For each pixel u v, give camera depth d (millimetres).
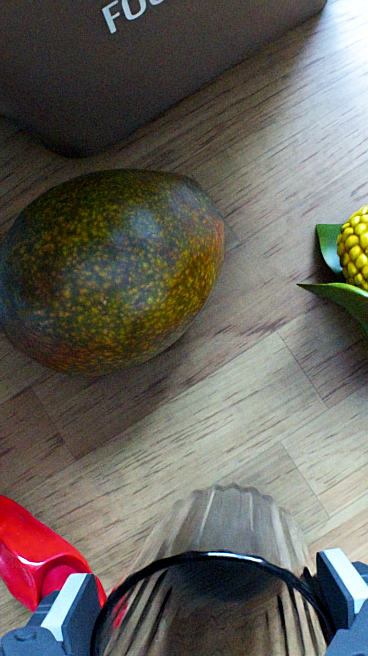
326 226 227
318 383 226
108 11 149
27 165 249
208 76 232
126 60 181
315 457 223
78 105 189
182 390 232
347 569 133
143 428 232
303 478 223
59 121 193
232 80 242
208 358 232
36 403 239
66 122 196
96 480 233
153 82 208
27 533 206
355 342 226
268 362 229
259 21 211
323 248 222
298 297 230
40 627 114
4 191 249
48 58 152
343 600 120
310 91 237
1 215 248
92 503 232
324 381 226
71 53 157
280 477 224
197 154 240
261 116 239
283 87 239
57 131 203
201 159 240
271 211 234
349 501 220
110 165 244
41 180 248
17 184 249
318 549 220
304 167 235
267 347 230
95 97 191
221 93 242
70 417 236
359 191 231
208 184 239
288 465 224
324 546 220
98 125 212
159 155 242
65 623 118
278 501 223
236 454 227
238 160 238
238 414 229
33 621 127
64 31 145
